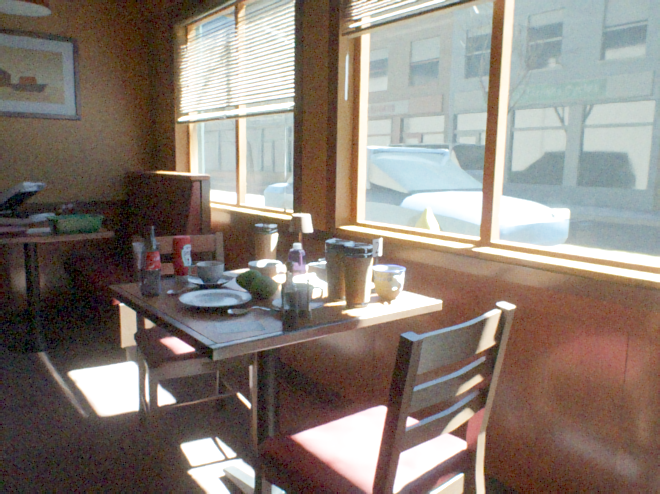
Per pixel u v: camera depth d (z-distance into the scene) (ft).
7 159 12.269
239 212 10.616
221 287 5.944
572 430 5.452
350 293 5.170
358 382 8.095
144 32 13.662
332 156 8.152
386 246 7.366
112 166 13.623
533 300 5.677
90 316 12.068
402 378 3.437
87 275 11.480
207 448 7.426
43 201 12.809
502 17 6.038
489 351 4.288
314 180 8.581
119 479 6.674
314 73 8.368
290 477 4.252
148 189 12.656
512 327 5.913
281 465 4.322
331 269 5.361
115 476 6.737
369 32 7.500
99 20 13.018
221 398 8.456
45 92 12.514
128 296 5.484
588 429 5.318
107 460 7.088
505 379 6.036
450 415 3.965
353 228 8.044
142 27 13.618
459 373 3.911
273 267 6.174
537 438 5.774
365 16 7.389
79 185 13.228
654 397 4.813
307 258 8.898
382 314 5.030
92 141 13.273
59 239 9.736
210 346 4.057
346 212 8.322
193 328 4.484
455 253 6.458
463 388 3.949
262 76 9.623
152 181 12.486
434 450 4.503
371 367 7.820
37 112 12.471
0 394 8.997
